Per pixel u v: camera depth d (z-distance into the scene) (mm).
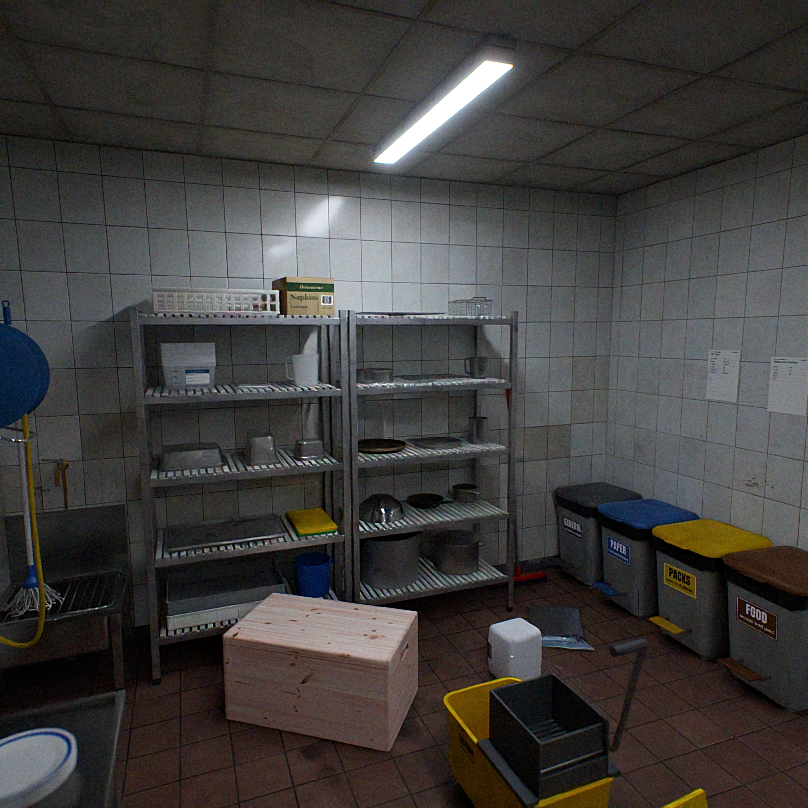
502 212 3940
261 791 2305
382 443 3631
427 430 3938
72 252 3083
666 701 2845
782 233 3132
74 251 3085
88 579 3204
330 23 1877
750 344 3331
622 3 1785
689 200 3667
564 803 1821
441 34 1947
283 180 3413
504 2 1767
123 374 3236
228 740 2591
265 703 2649
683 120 2768
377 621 2778
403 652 2701
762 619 2806
